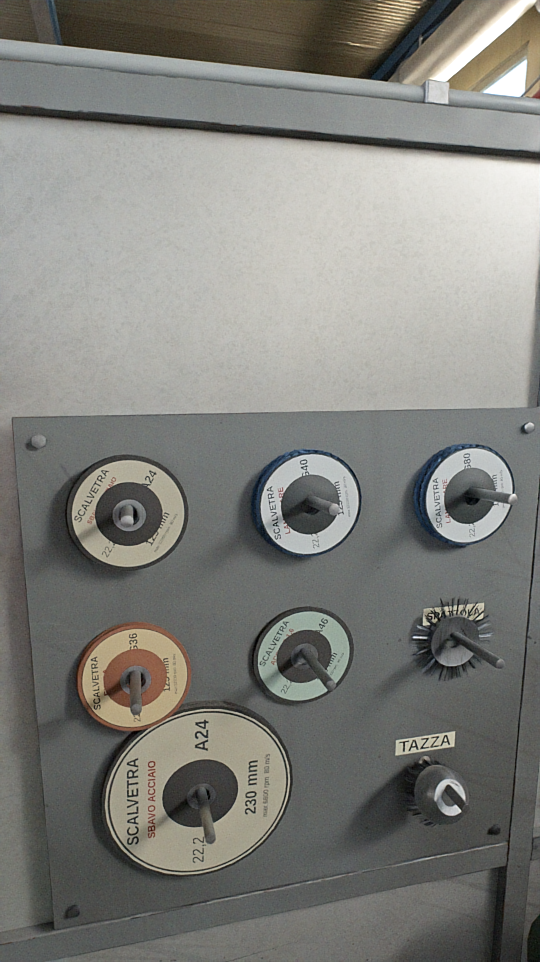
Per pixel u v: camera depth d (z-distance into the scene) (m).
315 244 0.680
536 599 0.818
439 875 0.871
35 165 0.603
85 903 0.743
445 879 0.898
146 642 0.687
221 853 0.759
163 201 0.636
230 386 0.689
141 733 0.704
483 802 0.856
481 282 0.734
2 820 0.724
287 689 0.744
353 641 0.760
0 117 0.589
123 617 0.686
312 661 0.698
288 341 0.694
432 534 0.752
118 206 0.627
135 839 0.728
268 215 0.663
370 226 0.691
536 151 0.701
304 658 0.720
